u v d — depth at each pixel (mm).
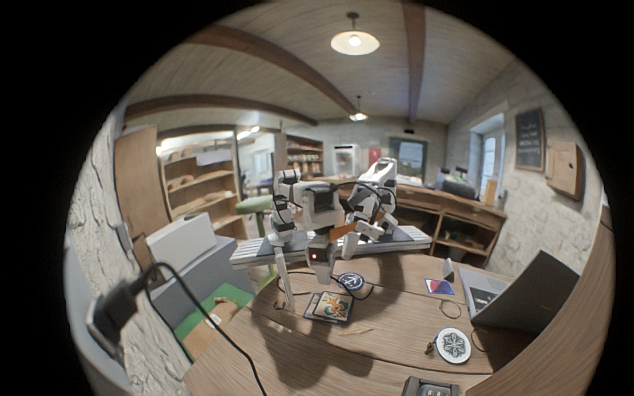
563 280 72
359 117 2344
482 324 262
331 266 255
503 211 991
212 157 1176
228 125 2289
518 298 161
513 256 839
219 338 247
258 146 4571
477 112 941
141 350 90
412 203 1349
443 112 1809
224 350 227
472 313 276
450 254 1600
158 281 443
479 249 1323
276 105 2072
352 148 3312
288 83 1297
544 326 146
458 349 226
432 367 209
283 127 3810
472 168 1751
